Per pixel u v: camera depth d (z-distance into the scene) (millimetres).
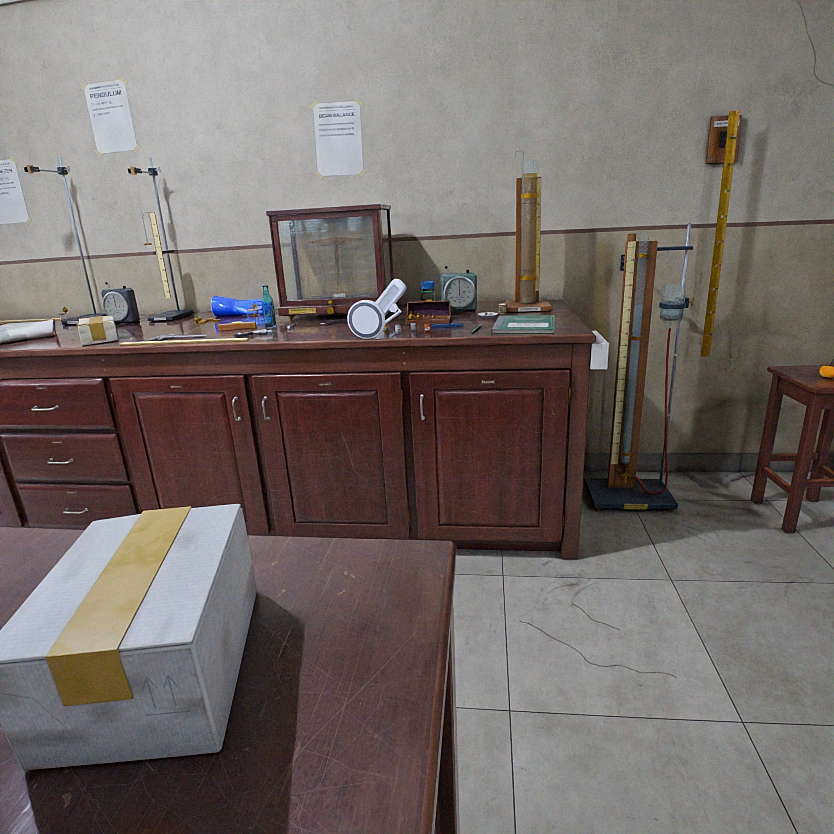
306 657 497
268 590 593
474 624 1787
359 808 364
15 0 2349
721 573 1958
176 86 2410
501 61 2224
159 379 2033
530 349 1835
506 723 1426
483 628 1767
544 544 2143
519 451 1950
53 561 665
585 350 1810
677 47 2128
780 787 1215
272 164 2476
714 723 1385
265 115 2407
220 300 2526
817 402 1977
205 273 2692
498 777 1286
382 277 2229
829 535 2136
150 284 2747
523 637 1719
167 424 2094
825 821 1136
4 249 2780
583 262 2454
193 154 2503
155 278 2733
